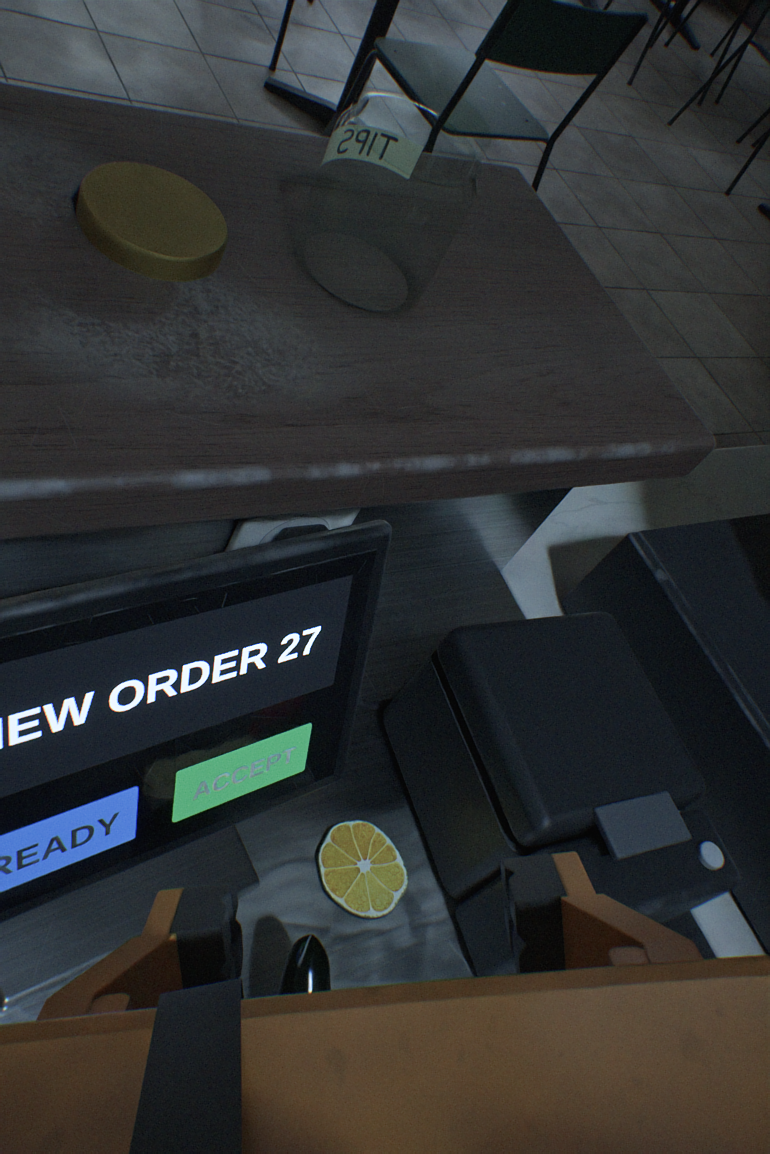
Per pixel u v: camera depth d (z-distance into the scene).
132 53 2.863
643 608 0.735
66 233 0.505
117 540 0.542
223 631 0.427
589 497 0.926
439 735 0.596
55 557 0.532
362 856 0.597
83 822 0.433
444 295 0.620
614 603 0.759
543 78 4.100
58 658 0.378
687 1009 0.123
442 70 2.547
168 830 0.475
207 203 0.547
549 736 0.556
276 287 0.552
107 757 0.422
